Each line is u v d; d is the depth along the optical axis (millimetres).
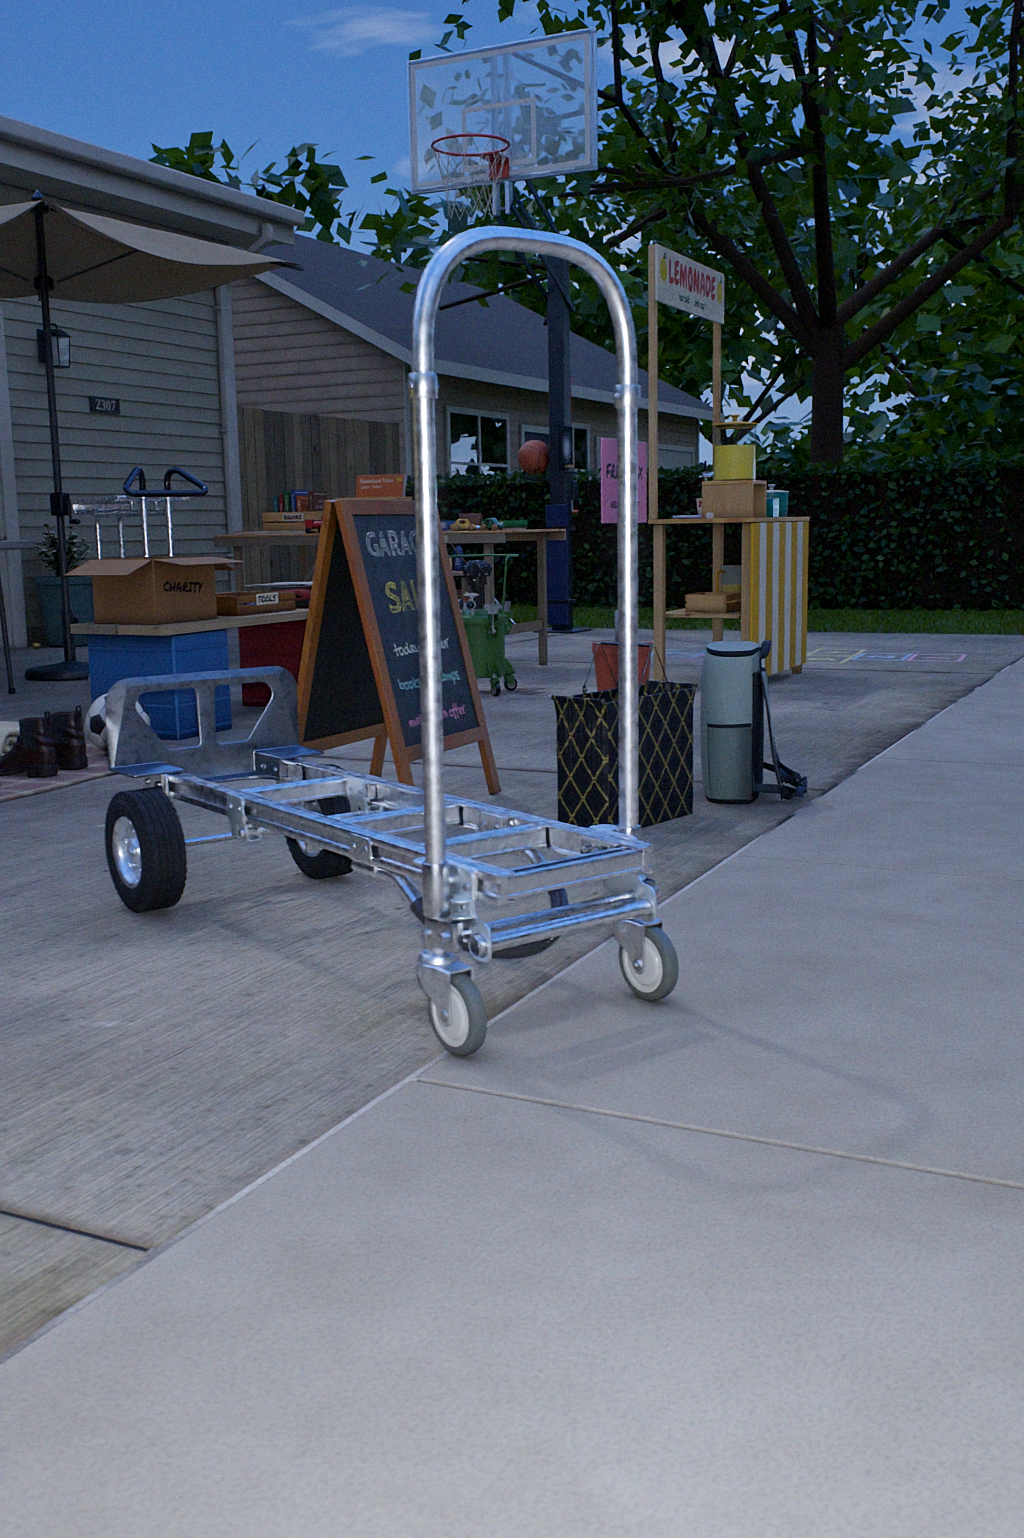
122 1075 2068
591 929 2765
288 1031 2236
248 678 3175
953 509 11734
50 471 9979
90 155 9353
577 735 3570
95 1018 2313
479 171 8960
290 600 6067
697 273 6821
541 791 4197
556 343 9981
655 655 6678
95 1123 1902
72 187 9592
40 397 9864
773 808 3887
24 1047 2188
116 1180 1734
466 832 3657
